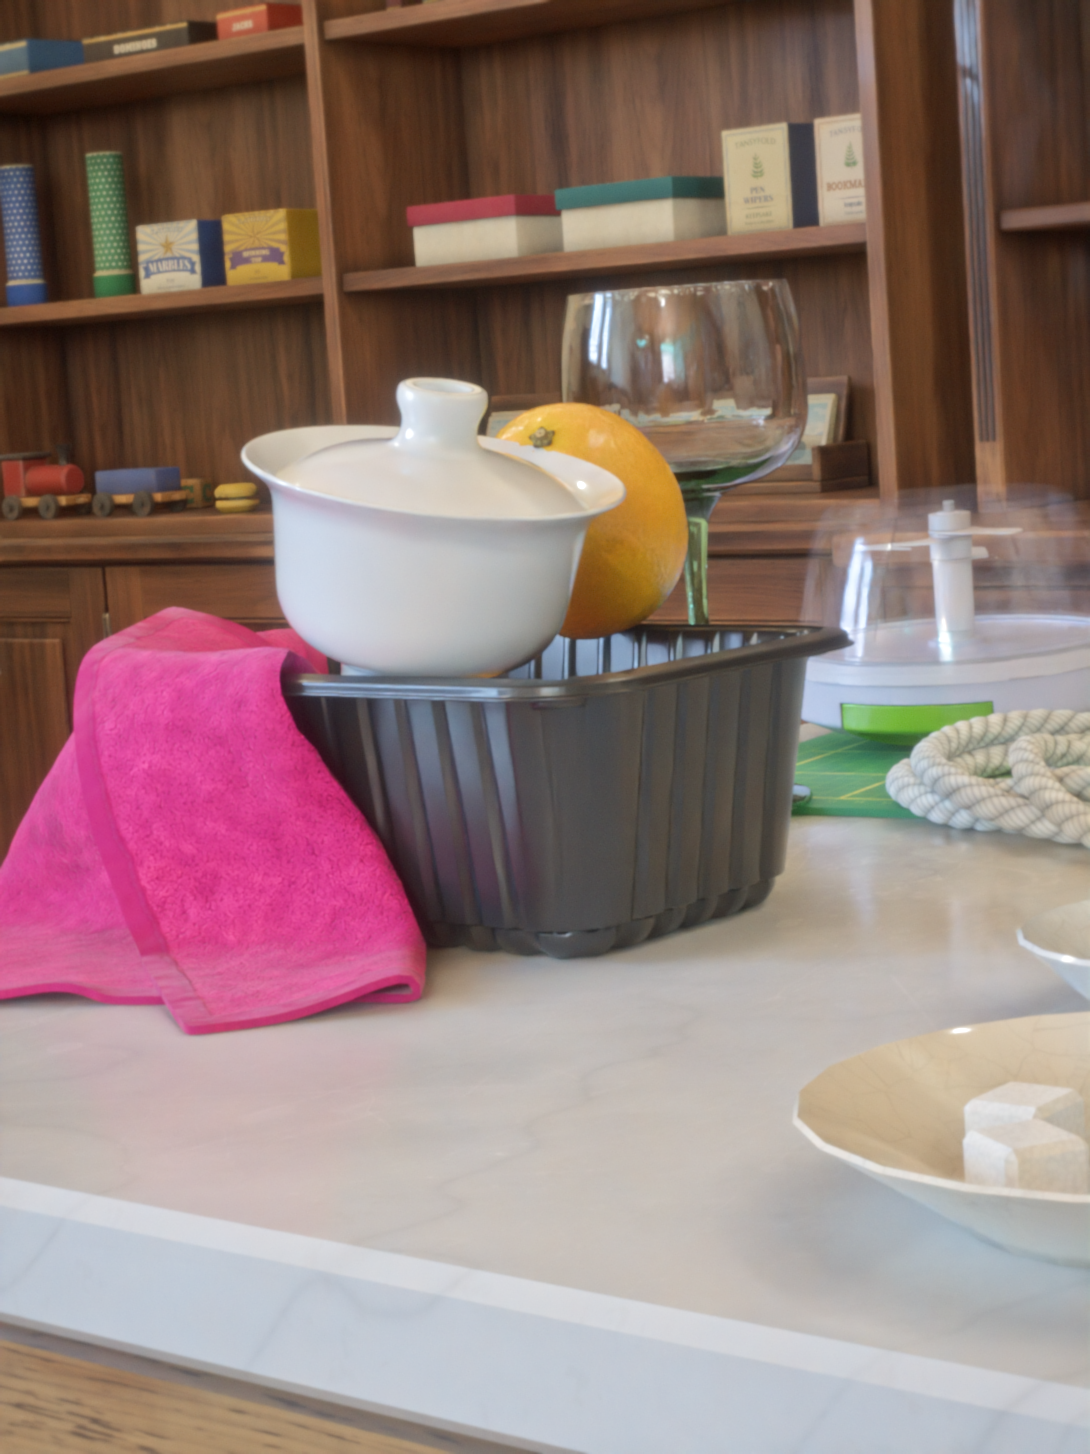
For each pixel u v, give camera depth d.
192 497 3.674
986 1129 0.485
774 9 3.106
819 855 0.858
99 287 3.628
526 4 3.026
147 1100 0.616
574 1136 0.564
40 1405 0.571
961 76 2.750
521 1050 0.638
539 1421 0.474
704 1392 0.451
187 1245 0.524
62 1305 0.550
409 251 3.332
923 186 2.827
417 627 0.715
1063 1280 0.458
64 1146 0.582
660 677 0.707
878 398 2.803
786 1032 0.638
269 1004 0.687
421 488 0.713
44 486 3.698
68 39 3.813
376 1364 0.497
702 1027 0.648
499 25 3.189
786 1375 0.440
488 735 0.716
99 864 0.799
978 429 2.790
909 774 0.917
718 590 2.903
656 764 0.725
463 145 3.401
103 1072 0.644
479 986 0.707
